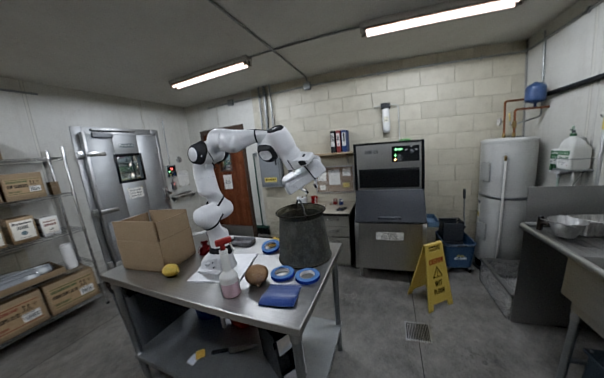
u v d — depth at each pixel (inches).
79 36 56.24
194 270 47.02
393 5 58.84
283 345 41.01
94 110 98.83
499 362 51.04
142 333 57.56
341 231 103.79
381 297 82.29
